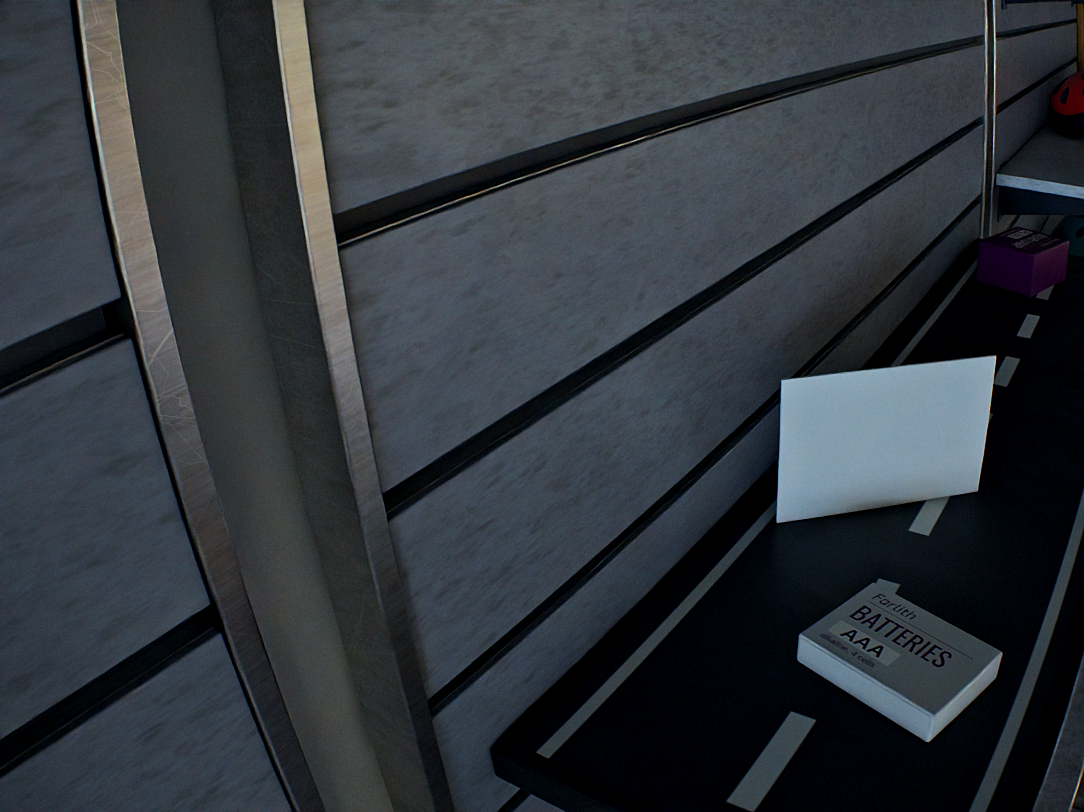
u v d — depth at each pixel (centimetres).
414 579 34.4
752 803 36.0
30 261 20.0
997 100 107.5
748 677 43.2
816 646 42.2
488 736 40.6
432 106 30.2
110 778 24.2
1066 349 74.1
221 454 30.1
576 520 42.9
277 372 30.7
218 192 27.9
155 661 25.8
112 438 23.0
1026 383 68.8
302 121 25.7
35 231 19.9
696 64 43.5
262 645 28.4
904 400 52.2
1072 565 47.5
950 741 37.5
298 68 25.0
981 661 39.4
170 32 24.9
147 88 24.8
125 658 24.4
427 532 34.5
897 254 77.5
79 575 22.7
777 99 51.9
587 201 38.5
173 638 26.9
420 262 31.4
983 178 104.3
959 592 47.0
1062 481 55.5
